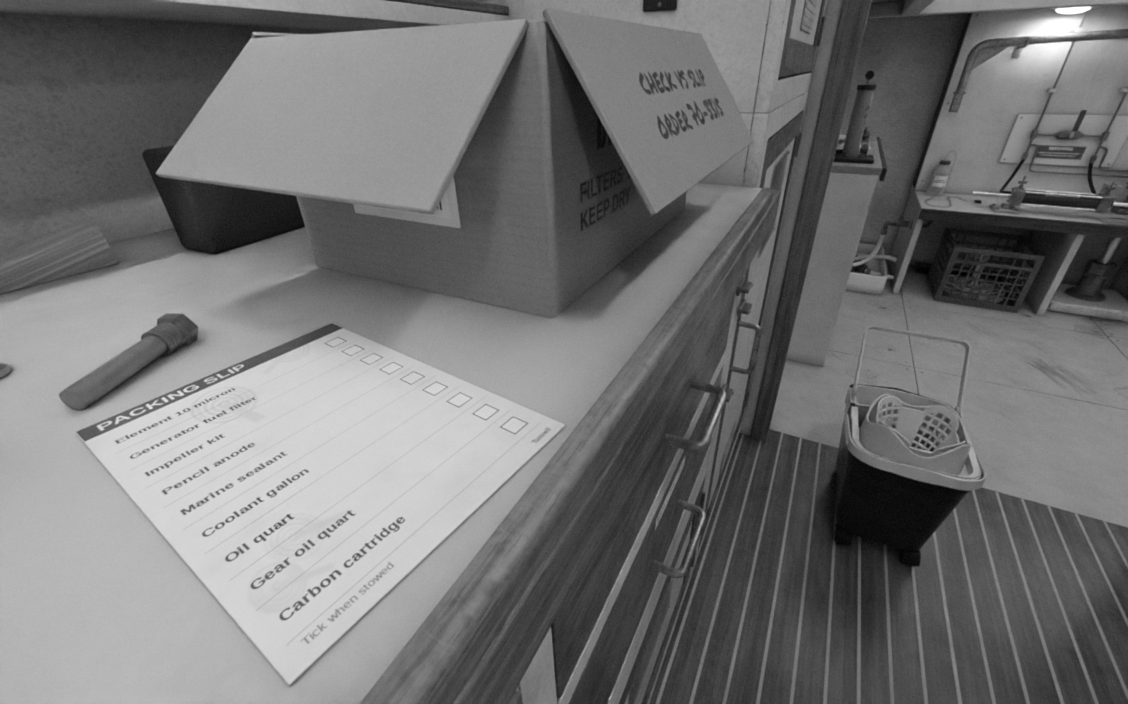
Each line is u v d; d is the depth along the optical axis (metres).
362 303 0.344
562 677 0.322
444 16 0.583
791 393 1.740
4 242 0.416
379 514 0.178
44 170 0.428
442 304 0.340
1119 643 0.979
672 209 0.508
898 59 2.430
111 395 0.251
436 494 0.186
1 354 0.290
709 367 0.616
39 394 0.253
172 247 0.465
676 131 0.321
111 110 0.458
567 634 0.310
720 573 1.130
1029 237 2.497
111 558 0.166
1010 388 1.741
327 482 0.193
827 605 1.059
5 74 0.397
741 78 0.593
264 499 0.186
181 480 0.195
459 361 0.273
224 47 0.528
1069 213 2.086
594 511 0.196
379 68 0.260
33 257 0.380
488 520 0.177
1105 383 1.756
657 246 0.440
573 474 0.170
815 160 1.108
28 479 0.199
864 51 2.477
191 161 0.287
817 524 1.245
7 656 0.138
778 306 1.303
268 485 0.192
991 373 1.826
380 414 0.230
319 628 0.142
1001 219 2.086
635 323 0.309
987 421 1.585
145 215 0.498
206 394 0.248
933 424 1.108
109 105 0.456
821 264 1.717
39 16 0.406
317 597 0.151
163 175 0.293
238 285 0.378
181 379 0.262
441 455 0.205
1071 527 1.222
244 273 0.400
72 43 0.426
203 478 0.196
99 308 0.345
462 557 0.163
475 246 0.319
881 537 1.129
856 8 0.958
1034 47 2.083
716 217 0.520
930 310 2.294
